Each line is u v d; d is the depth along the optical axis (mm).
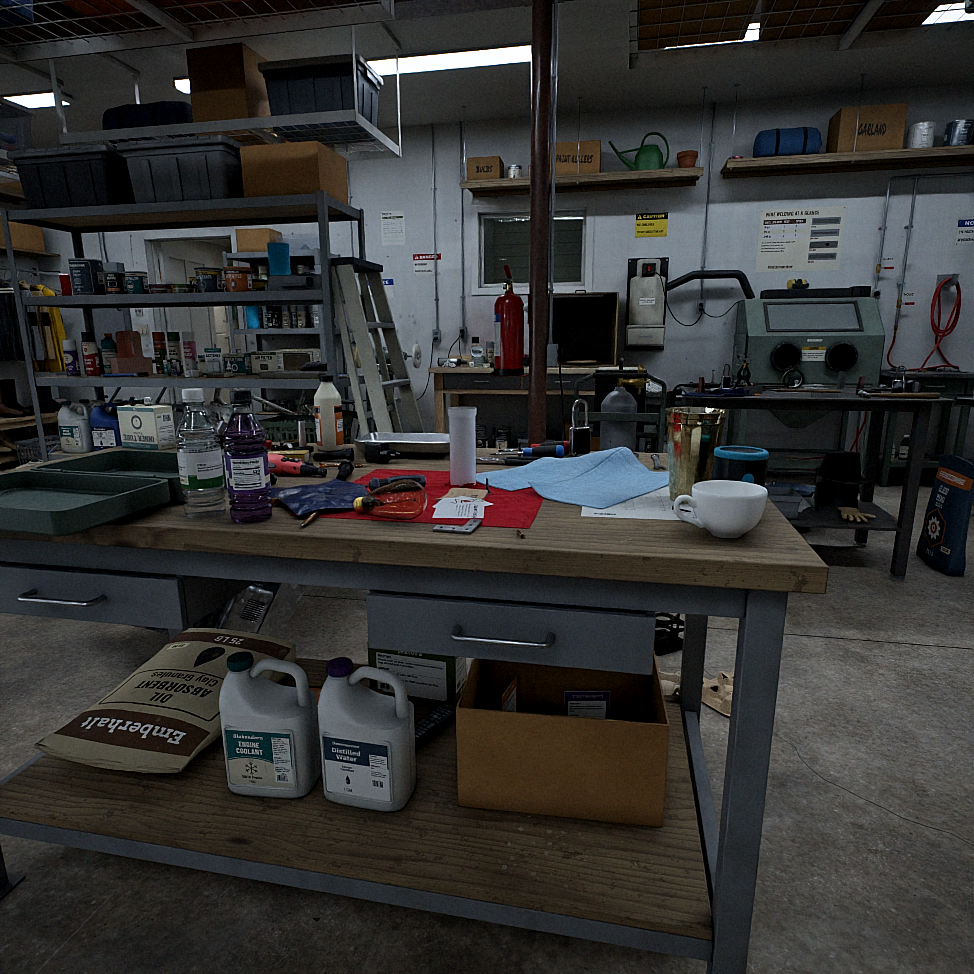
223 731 1301
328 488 1162
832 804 1625
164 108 3810
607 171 5190
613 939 1066
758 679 902
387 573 994
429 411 5963
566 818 1268
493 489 1231
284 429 3637
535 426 3224
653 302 5067
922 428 2922
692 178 5005
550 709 1549
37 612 1142
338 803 1308
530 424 3238
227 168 3140
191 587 1101
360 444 1559
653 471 1388
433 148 5403
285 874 1181
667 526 989
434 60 4017
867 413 4670
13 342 5747
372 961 1225
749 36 3693
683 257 5222
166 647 1784
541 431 3234
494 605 957
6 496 1140
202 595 1132
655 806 1233
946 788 1679
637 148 4951
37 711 2056
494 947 1251
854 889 1376
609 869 1146
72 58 4068
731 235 5114
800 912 1322
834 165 4807
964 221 4773
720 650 2421
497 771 1269
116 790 1356
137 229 3716
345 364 5992
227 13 3106
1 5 2237
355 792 1288
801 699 2092
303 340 6056
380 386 3160
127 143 3155
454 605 970
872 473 3490
